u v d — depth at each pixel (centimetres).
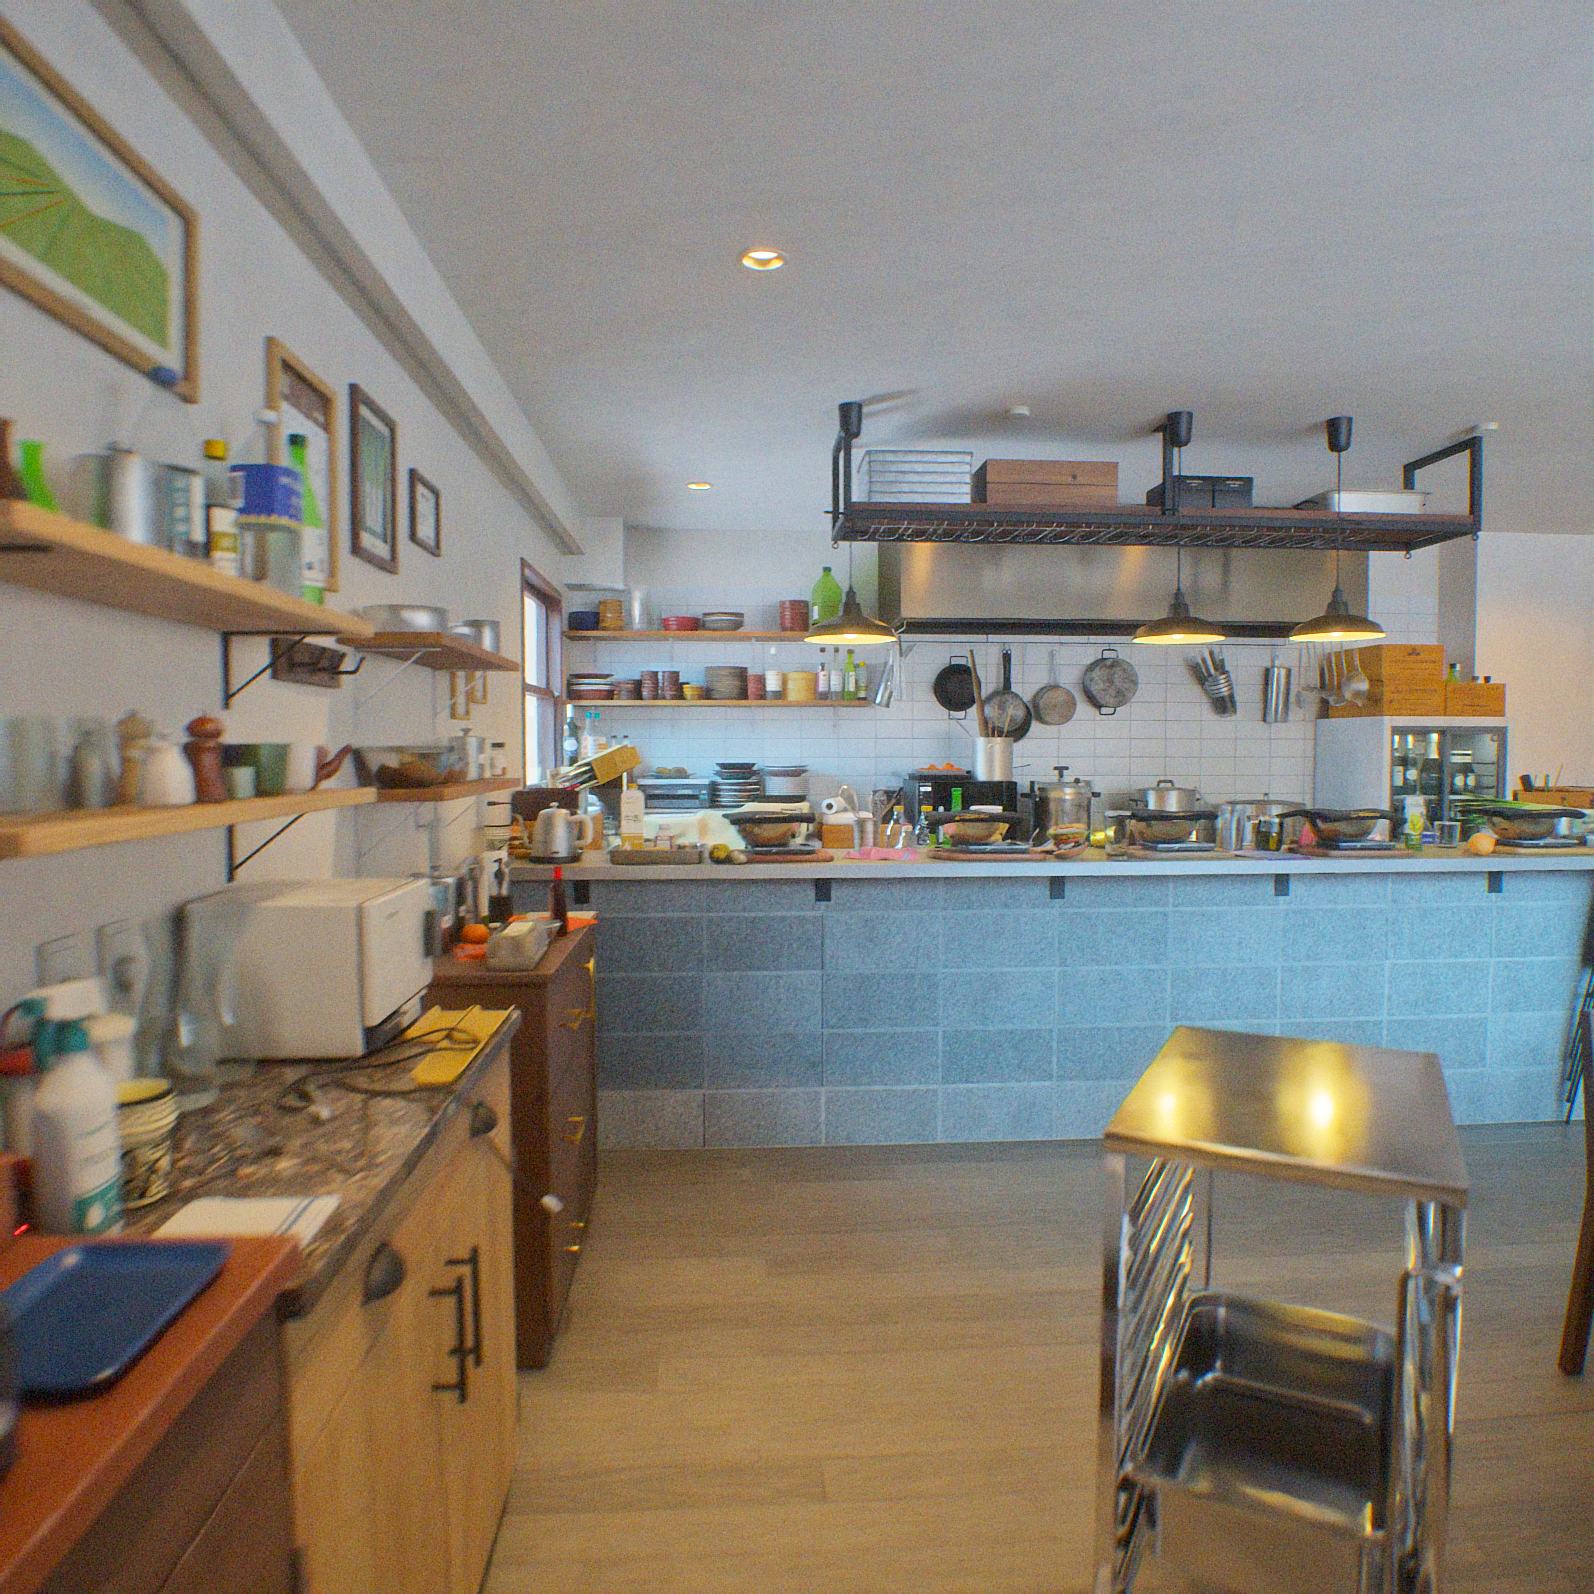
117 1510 64.5
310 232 193.2
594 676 541.9
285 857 196.3
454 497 320.5
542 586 480.7
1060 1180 335.2
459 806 326.7
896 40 170.0
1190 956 370.3
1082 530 407.4
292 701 199.8
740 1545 179.8
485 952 246.2
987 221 230.7
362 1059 157.3
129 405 143.3
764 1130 363.5
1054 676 575.4
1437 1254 112.2
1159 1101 138.6
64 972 127.4
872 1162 350.6
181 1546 72.1
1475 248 239.1
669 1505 189.6
